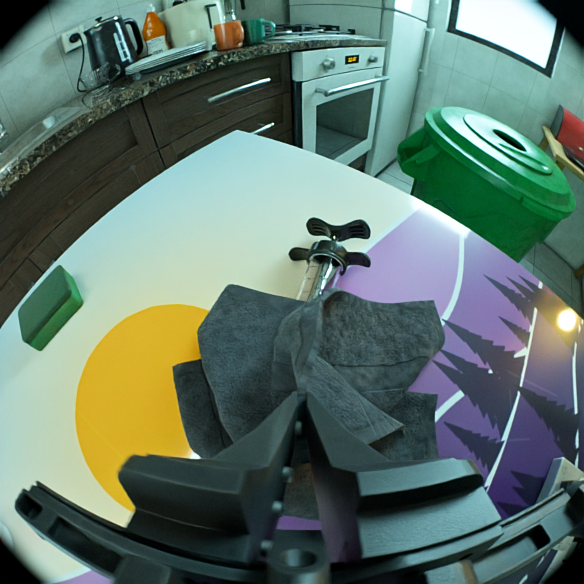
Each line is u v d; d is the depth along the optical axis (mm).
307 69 611
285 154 383
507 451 158
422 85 1224
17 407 179
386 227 294
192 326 236
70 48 365
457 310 235
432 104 1286
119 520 138
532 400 178
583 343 198
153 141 475
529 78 689
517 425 169
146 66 364
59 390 198
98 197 444
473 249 277
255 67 531
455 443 171
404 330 218
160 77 353
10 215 286
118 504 146
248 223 302
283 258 273
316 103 746
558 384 180
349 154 1132
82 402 194
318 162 368
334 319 202
